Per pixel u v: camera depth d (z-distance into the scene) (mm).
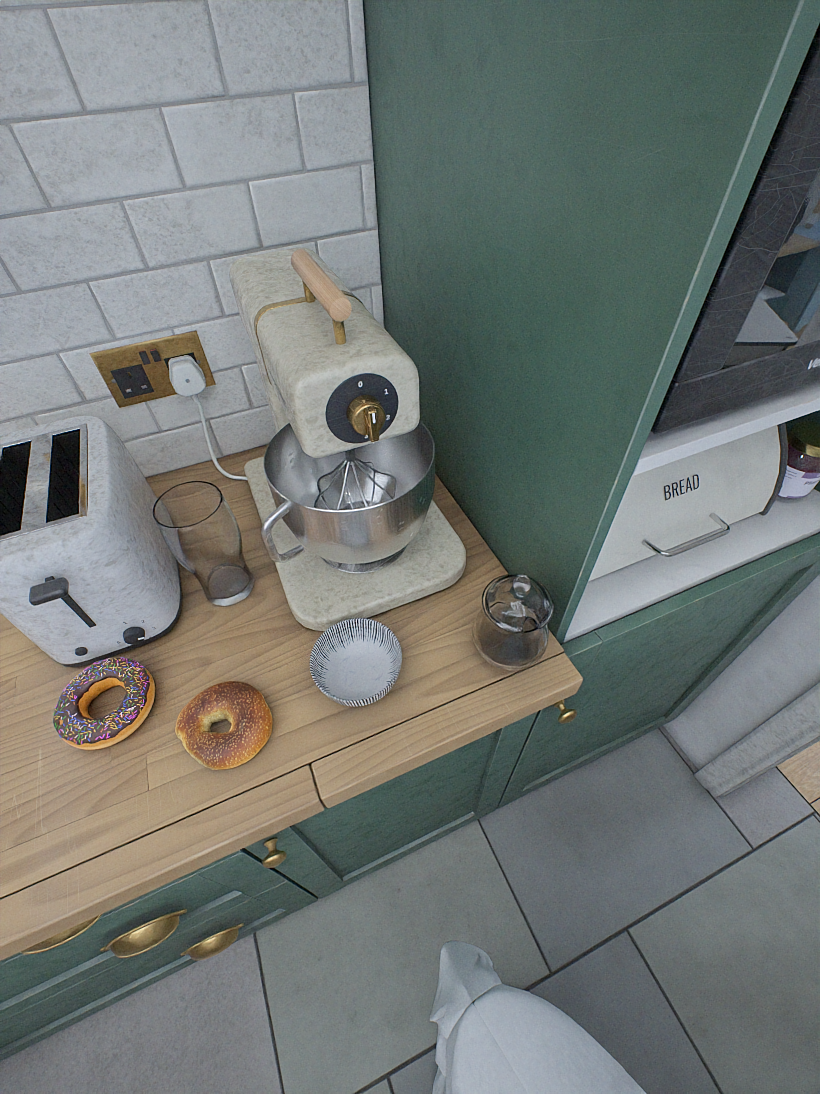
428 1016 1056
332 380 423
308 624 616
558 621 597
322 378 420
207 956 915
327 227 688
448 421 709
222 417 823
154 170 575
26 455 615
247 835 488
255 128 585
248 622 646
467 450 681
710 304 329
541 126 369
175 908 736
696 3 249
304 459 666
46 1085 1010
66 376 688
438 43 450
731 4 235
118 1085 1006
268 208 645
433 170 528
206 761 510
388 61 541
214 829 489
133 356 698
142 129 548
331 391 430
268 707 551
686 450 430
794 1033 1019
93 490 540
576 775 1360
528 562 620
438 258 581
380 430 479
